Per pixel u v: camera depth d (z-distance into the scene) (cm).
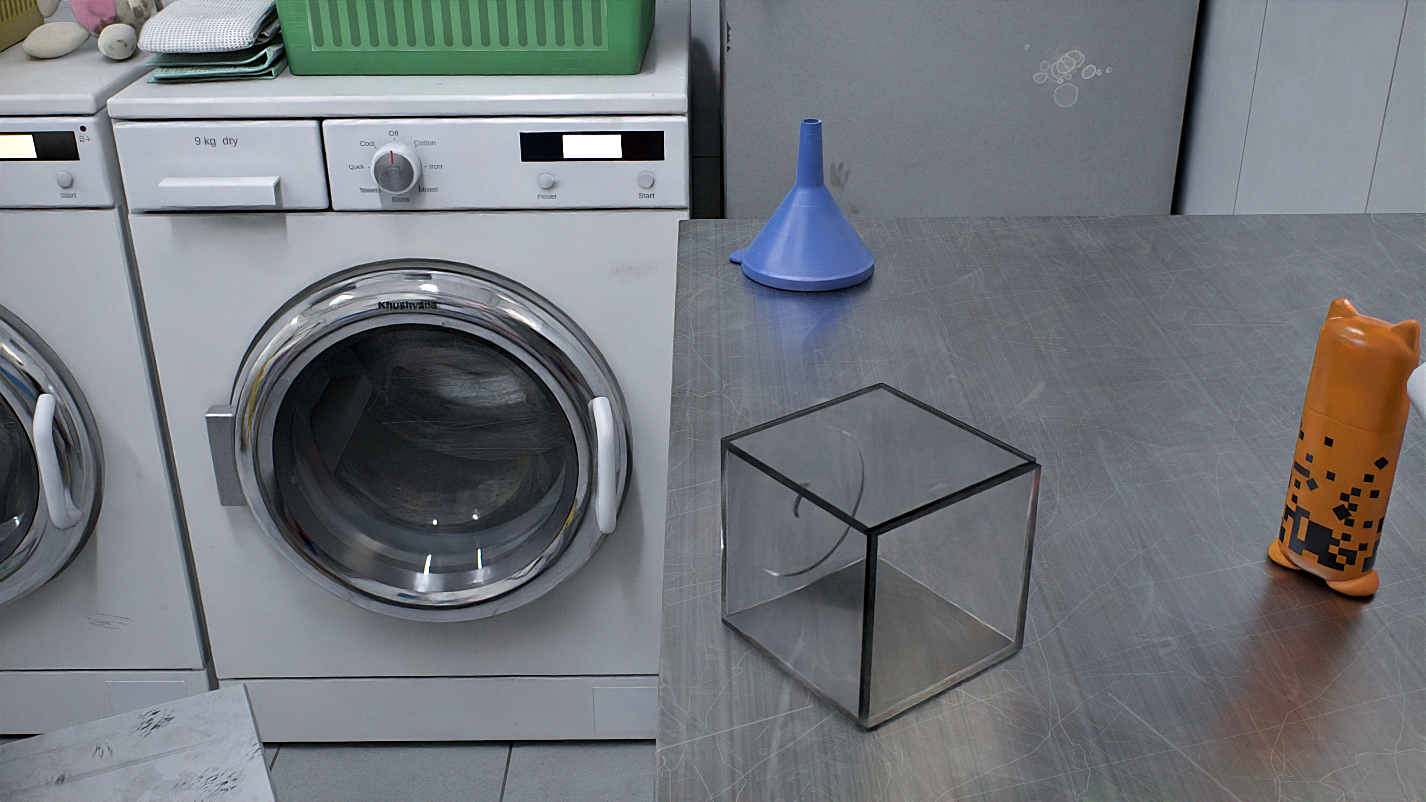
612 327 157.7
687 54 164.0
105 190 152.6
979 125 167.3
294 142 148.3
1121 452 64.4
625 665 177.5
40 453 156.4
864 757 45.8
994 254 88.0
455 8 151.0
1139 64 164.2
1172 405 68.7
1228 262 86.3
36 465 162.9
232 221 152.4
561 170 149.6
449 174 149.8
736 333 77.2
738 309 80.3
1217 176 162.2
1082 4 161.3
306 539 164.6
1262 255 87.4
